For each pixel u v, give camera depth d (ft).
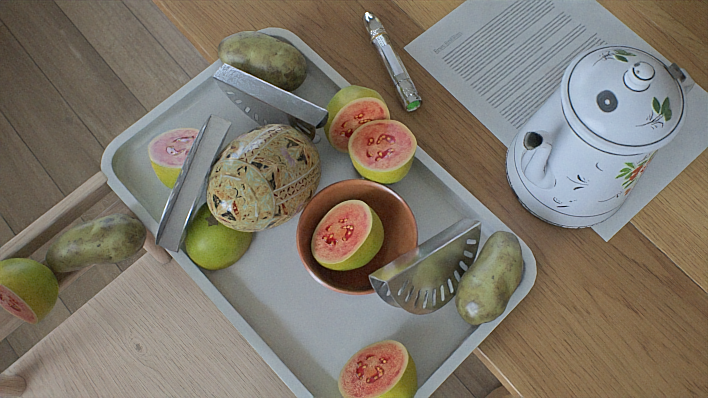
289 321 2.182
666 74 1.879
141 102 5.335
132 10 5.665
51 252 2.154
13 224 4.951
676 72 1.938
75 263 2.164
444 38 2.641
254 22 2.671
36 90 5.375
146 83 5.400
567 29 2.657
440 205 2.333
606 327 2.220
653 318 2.232
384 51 2.532
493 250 2.100
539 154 1.992
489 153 2.457
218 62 2.480
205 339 2.757
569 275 2.286
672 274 2.288
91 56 5.494
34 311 2.079
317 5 2.702
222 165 1.974
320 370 2.124
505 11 2.689
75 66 5.459
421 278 2.010
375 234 2.069
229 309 2.137
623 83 1.831
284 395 2.675
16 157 5.154
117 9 5.668
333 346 2.152
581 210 2.219
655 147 1.854
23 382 2.674
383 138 2.228
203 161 2.169
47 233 2.260
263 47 2.375
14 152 5.170
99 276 4.805
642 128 1.831
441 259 2.068
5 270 2.074
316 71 2.515
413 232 2.127
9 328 2.222
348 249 2.054
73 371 2.709
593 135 1.864
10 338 4.640
